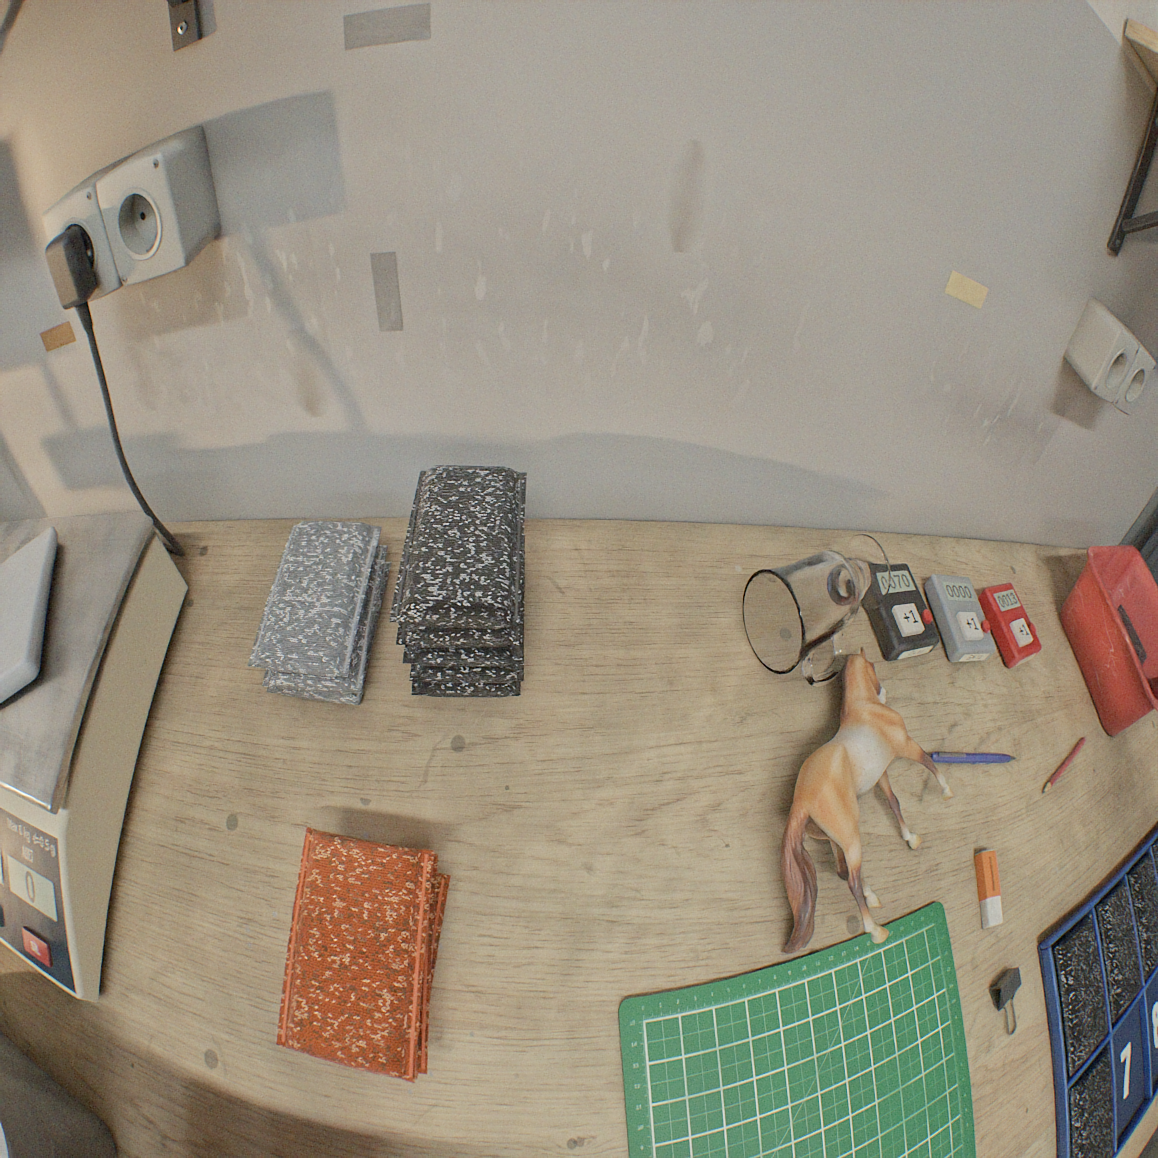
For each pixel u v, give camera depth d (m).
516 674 0.378
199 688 0.371
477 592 0.329
